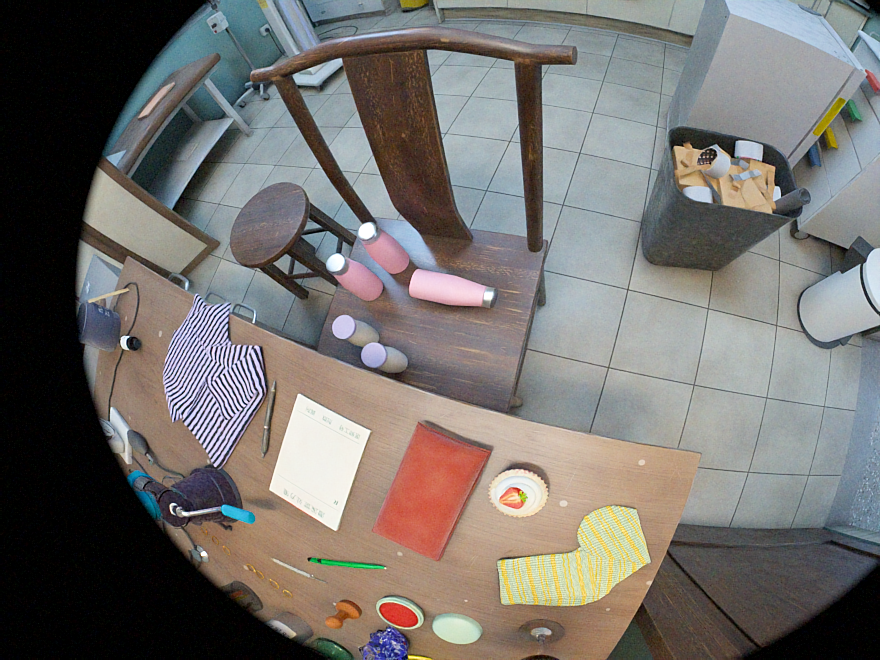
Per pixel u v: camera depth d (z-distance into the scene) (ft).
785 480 3.294
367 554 1.243
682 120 3.853
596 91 5.367
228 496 1.224
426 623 1.098
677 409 3.698
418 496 1.210
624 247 4.364
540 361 3.929
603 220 4.495
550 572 1.206
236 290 4.306
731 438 3.544
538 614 1.135
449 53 5.927
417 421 1.485
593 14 5.633
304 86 5.920
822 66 2.138
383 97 1.490
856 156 2.722
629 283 4.207
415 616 1.076
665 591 1.487
